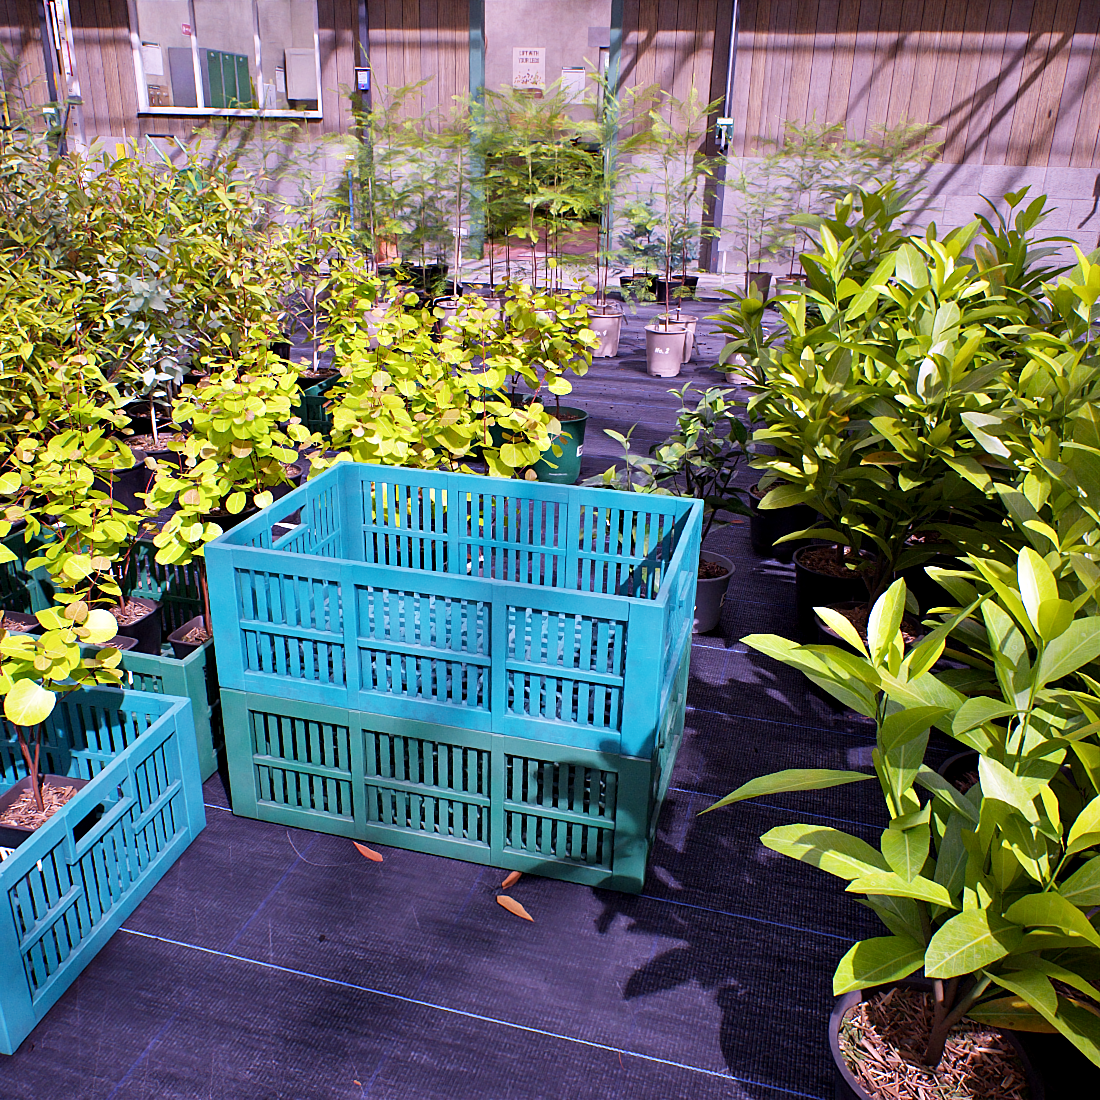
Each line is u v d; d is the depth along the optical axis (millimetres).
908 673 849
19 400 2367
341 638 1297
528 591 1200
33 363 2327
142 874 1290
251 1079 1056
